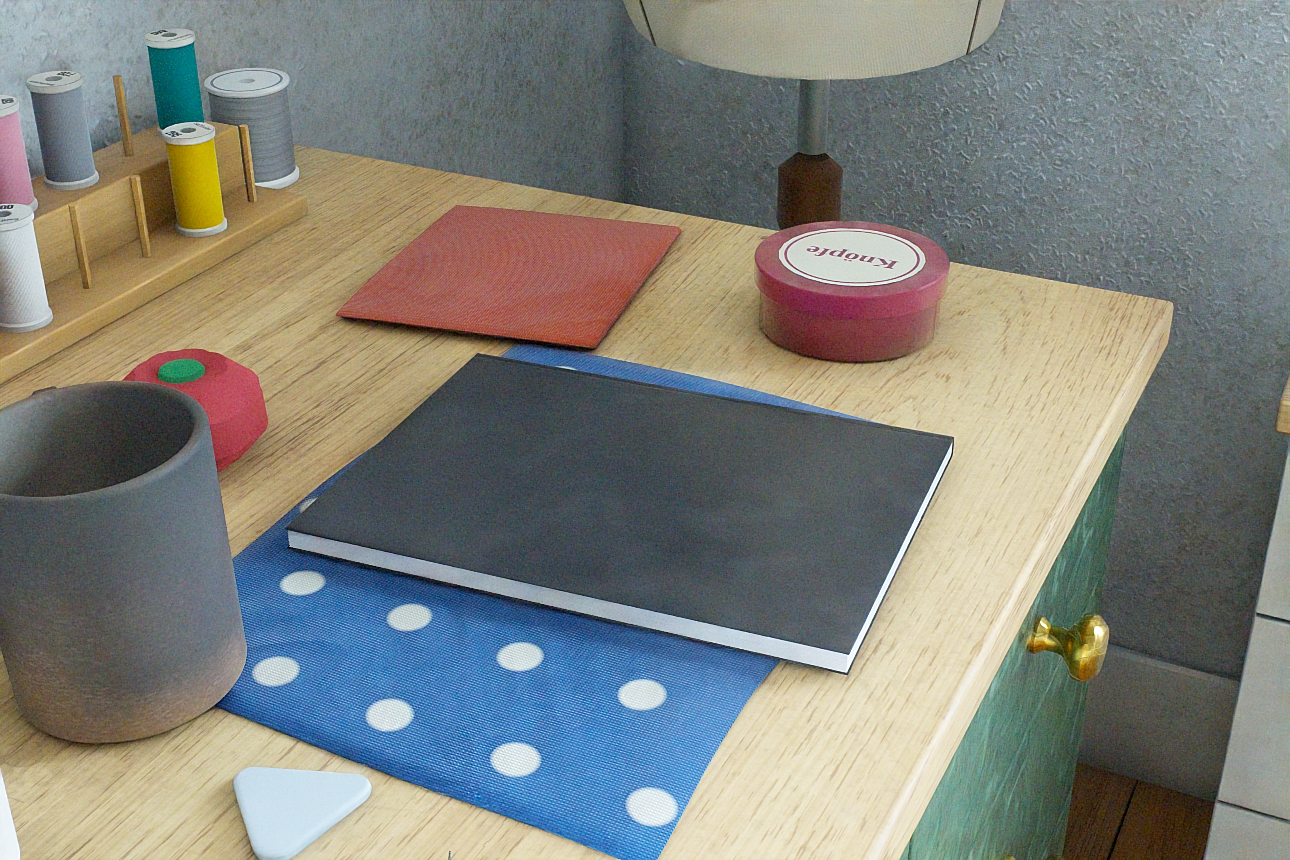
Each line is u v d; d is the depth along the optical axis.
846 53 1.036
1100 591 0.948
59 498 0.519
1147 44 1.379
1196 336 1.468
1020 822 0.861
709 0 1.039
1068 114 1.434
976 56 1.448
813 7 1.017
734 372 0.810
